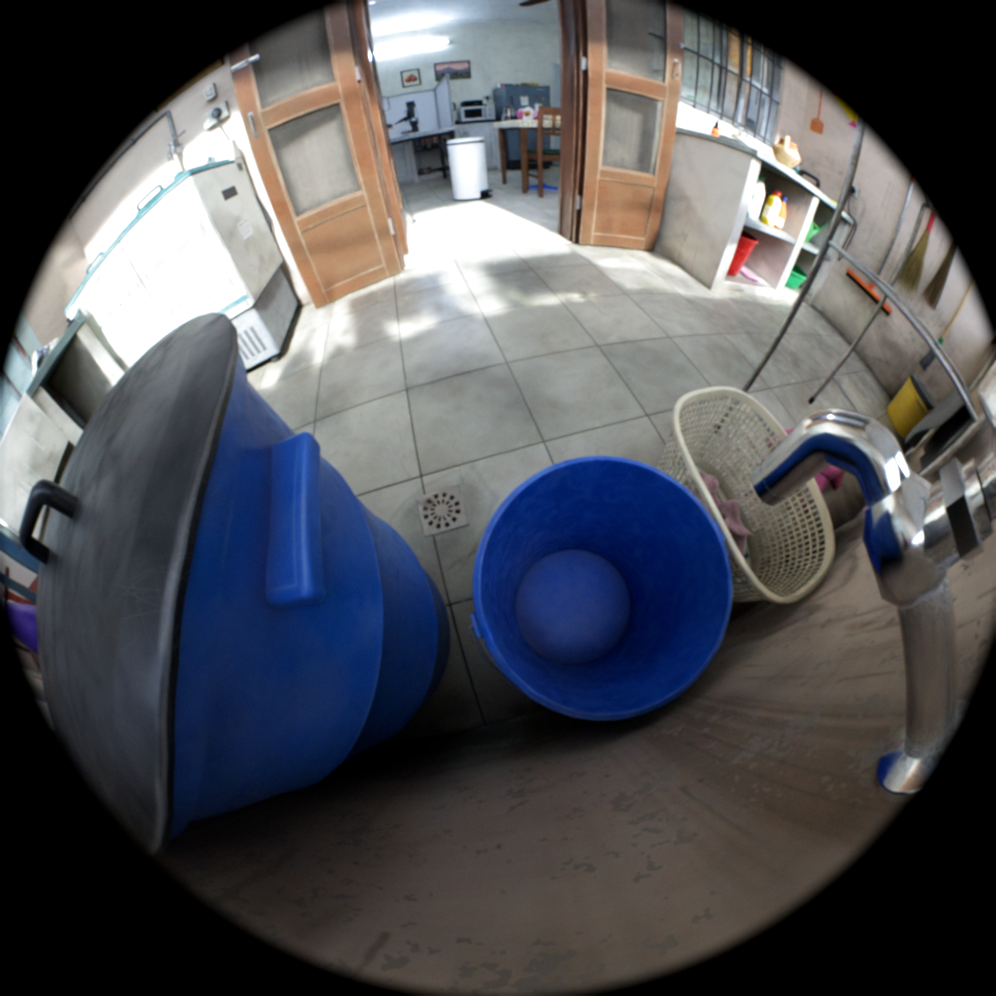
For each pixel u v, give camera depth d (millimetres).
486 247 1334
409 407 830
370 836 131
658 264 1247
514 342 932
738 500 624
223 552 91
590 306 1026
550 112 1189
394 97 1536
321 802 185
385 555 309
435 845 123
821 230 808
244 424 121
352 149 627
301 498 142
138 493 67
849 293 897
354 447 779
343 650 180
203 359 106
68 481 76
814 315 1174
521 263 1215
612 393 820
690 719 223
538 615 573
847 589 245
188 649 63
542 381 848
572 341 927
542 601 585
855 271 759
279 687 115
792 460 83
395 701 273
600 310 1013
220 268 551
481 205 1823
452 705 504
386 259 1139
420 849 117
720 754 138
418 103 1712
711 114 550
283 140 443
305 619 147
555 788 190
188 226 364
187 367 103
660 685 294
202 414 88
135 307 424
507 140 2526
